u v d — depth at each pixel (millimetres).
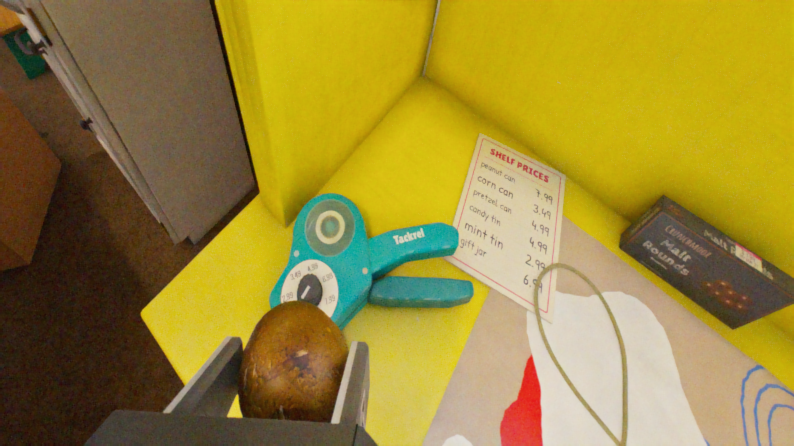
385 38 478
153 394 1084
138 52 859
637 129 470
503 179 554
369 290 405
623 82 455
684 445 384
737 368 435
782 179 394
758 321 473
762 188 410
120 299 1221
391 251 432
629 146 487
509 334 428
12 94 1654
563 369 413
